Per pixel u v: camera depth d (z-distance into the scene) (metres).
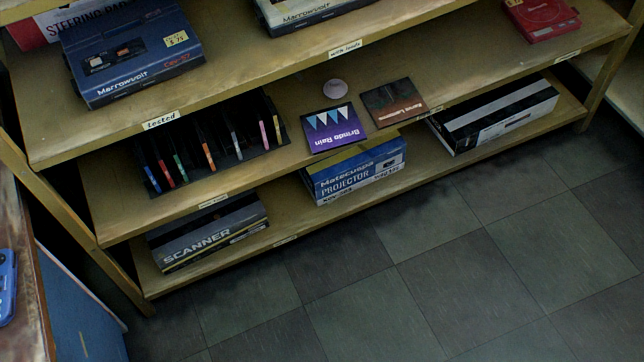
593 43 1.622
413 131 1.973
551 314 1.732
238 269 1.917
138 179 1.548
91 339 1.448
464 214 1.931
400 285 1.827
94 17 1.327
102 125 1.193
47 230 1.961
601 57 2.061
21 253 1.181
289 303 1.836
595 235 1.845
